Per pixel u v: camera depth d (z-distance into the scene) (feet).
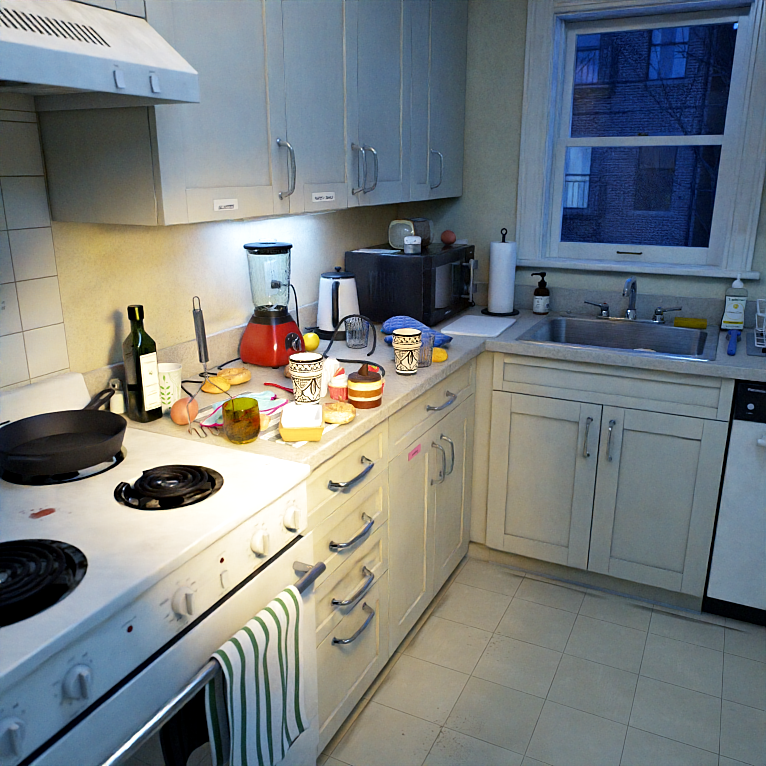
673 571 7.849
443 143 9.003
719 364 7.029
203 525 3.864
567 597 8.376
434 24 8.125
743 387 7.037
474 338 8.119
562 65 9.279
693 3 8.105
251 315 7.480
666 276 8.955
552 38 8.817
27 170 4.911
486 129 9.478
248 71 5.313
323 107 6.300
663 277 8.974
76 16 3.766
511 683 6.978
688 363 7.137
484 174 9.645
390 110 7.469
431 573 7.597
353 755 6.123
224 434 5.190
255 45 5.348
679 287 8.921
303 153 6.108
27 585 3.220
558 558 8.417
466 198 9.842
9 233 4.849
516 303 9.840
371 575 5.887
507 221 9.671
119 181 4.773
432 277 8.361
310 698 5.054
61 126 4.877
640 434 7.633
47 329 5.218
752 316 8.578
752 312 8.566
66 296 5.357
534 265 9.515
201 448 4.930
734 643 7.561
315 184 6.295
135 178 4.705
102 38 3.767
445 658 7.335
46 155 5.010
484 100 9.392
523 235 9.572
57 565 3.607
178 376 5.595
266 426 5.210
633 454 7.723
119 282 5.805
